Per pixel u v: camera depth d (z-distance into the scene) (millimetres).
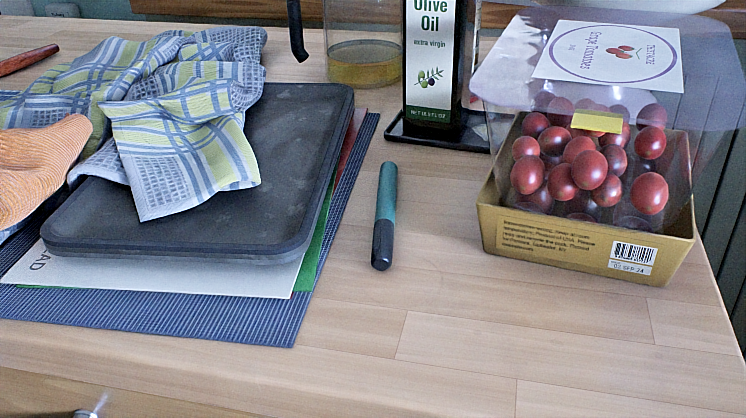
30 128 538
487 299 389
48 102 596
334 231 452
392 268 418
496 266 417
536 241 404
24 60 773
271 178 491
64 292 401
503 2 872
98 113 559
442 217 469
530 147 423
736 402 317
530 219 394
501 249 420
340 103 606
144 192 460
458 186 507
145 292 399
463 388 329
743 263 1040
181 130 546
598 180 370
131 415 441
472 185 508
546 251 406
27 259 425
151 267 413
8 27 943
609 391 325
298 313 378
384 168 508
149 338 367
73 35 899
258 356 353
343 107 582
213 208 455
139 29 916
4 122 581
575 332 362
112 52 692
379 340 361
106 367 365
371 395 327
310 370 343
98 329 375
